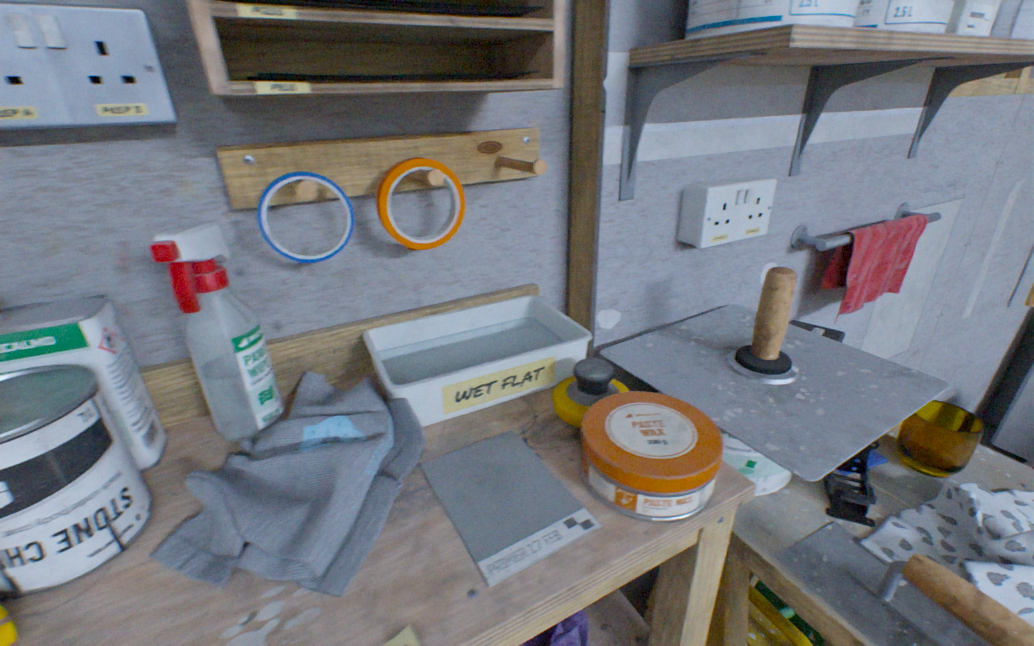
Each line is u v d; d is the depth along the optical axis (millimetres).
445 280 650
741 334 720
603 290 688
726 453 609
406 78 384
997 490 629
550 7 427
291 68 460
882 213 978
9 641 307
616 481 392
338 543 369
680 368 636
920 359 1367
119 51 386
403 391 483
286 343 560
